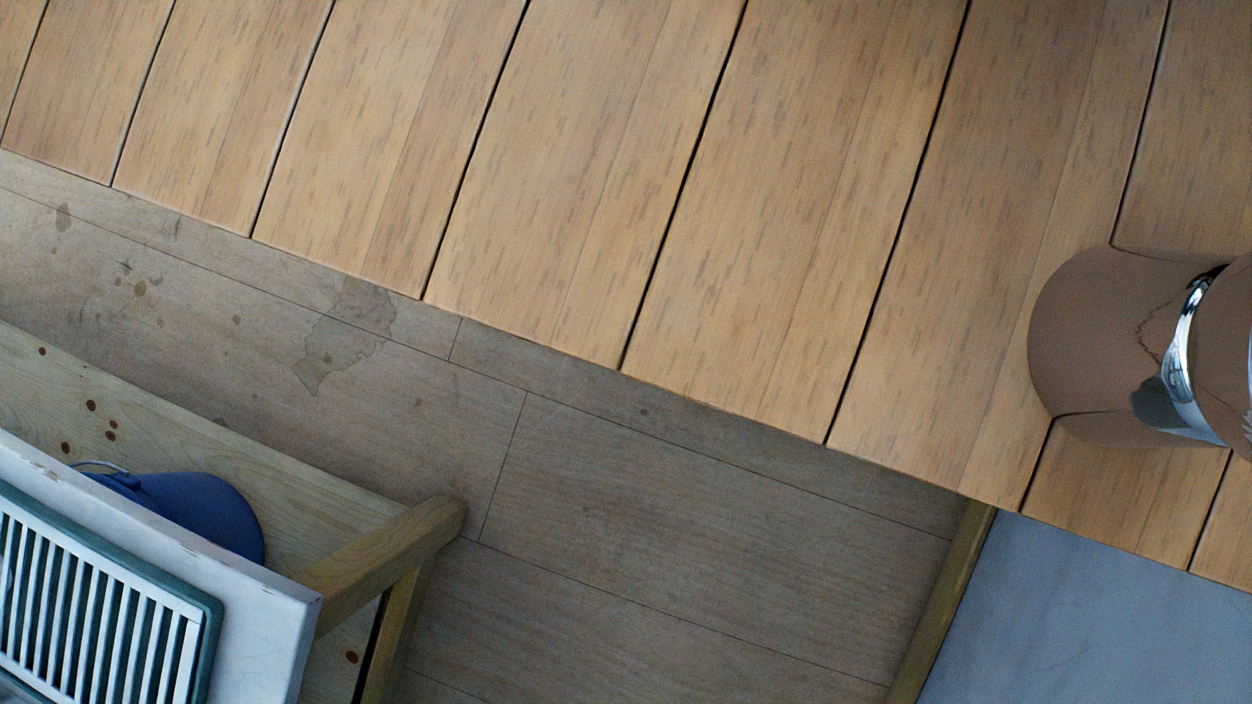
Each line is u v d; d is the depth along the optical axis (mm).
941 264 176
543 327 184
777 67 178
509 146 184
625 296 182
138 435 987
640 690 1039
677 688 1034
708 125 180
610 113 182
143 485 813
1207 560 171
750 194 179
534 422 1042
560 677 1049
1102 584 620
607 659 1042
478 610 1056
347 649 966
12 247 1117
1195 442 128
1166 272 131
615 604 1039
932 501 998
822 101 177
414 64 186
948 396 176
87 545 589
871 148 176
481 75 184
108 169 194
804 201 178
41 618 602
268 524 971
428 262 186
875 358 178
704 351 181
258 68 189
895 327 177
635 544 1034
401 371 1057
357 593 732
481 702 1060
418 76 186
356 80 187
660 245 182
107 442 992
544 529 1045
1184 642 480
